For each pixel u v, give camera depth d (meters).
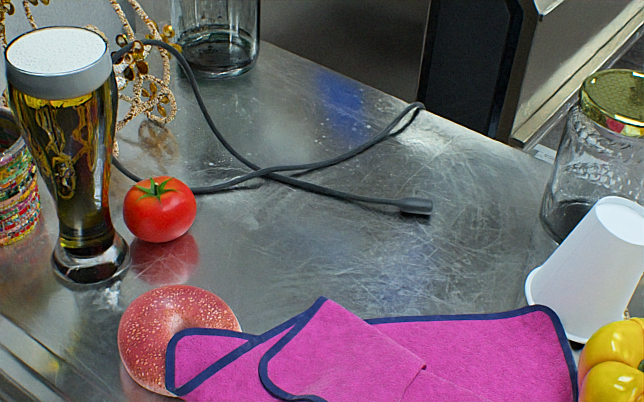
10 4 0.709
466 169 0.762
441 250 0.671
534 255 0.673
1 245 0.641
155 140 0.768
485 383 0.563
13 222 0.634
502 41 1.392
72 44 0.527
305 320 0.592
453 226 0.696
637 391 0.484
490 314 0.613
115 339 0.577
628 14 1.850
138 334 0.546
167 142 0.767
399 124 0.815
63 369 0.531
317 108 0.828
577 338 0.592
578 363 0.529
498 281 0.647
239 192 0.715
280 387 0.544
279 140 0.780
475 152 0.784
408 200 0.700
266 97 0.839
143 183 0.647
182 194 0.639
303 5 1.574
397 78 1.521
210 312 0.572
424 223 0.697
